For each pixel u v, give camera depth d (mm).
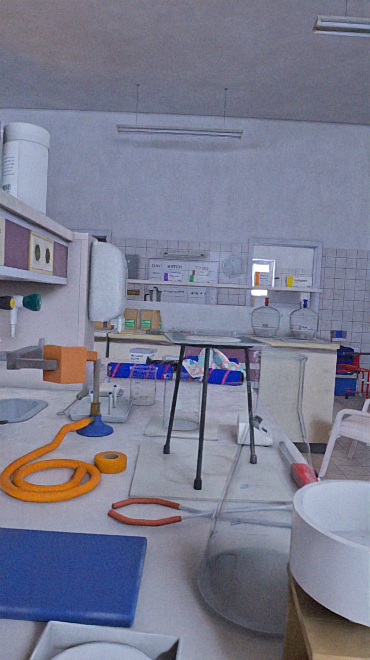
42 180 978
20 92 5662
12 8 3954
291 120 6127
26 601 370
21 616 360
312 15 3860
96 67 4961
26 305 998
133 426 951
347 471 3186
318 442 3492
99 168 6202
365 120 5986
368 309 6269
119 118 6155
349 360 5375
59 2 3851
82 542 467
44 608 363
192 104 5803
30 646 336
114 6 3879
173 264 6253
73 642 331
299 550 270
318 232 6219
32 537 471
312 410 3477
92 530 515
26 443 805
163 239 6253
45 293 1259
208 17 3975
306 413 3479
